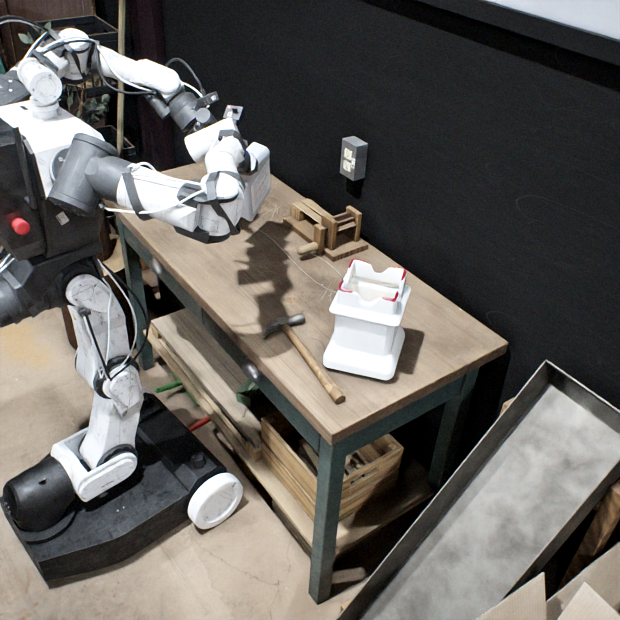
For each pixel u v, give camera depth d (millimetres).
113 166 1324
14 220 1446
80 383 2801
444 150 1773
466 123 1679
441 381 1674
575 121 1428
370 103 1955
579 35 1314
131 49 3287
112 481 2090
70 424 2619
